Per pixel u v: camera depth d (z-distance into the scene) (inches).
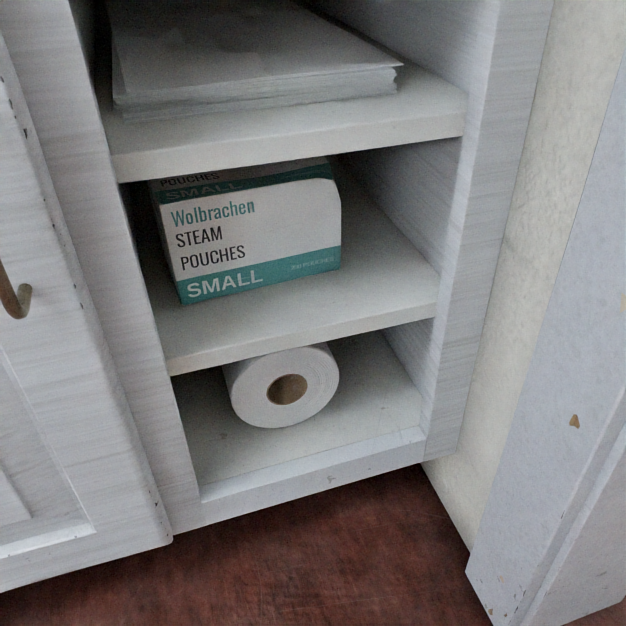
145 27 19.19
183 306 18.32
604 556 17.95
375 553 23.85
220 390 24.05
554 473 15.41
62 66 10.34
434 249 19.73
